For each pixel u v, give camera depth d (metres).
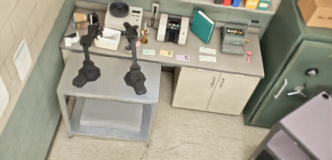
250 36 3.590
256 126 3.885
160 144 3.584
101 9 3.540
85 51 2.691
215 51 3.367
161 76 4.227
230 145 3.686
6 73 2.115
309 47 2.770
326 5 2.651
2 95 2.097
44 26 2.682
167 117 3.825
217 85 3.453
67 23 3.331
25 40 2.340
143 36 3.274
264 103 3.453
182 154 3.539
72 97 3.844
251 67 3.279
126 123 3.418
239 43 3.351
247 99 3.604
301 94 3.201
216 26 3.590
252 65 3.300
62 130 3.550
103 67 3.050
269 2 3.001
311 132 2.664
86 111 3.453
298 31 2.756
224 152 3.619
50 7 2.763
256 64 3.316
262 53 3.584
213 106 3.766
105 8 3.524
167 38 3.313
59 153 3.376
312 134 2.653
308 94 3.271
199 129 3.772
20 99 2.402
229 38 3.319
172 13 3.518
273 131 2.791
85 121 3.375
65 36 3.189
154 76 3.056
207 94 3.593
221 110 3.817
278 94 3.216
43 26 2.659
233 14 3.461
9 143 2.324
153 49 3.274
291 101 3.385
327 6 2.643
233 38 3.319
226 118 3.921
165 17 3.335
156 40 3.365
